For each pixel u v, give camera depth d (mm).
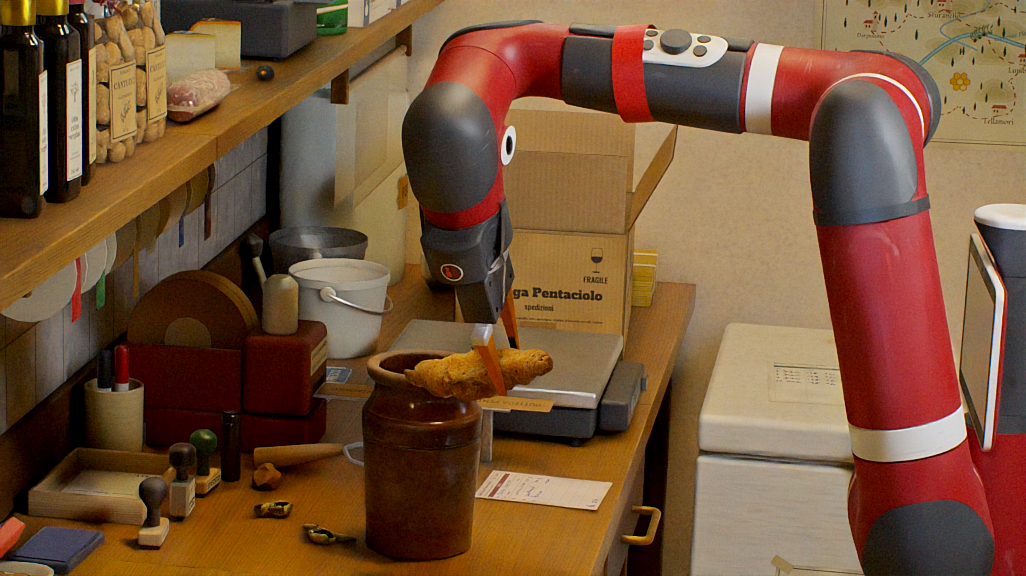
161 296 3145
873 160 2280
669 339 3743
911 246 2292
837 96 2301
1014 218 2477
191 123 2780
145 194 2470
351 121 3895
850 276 2306
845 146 2287
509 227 2527
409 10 3741
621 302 3560
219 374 3128
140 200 2455
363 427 2804
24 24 2261
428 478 2772
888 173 2281
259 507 2927
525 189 3527
